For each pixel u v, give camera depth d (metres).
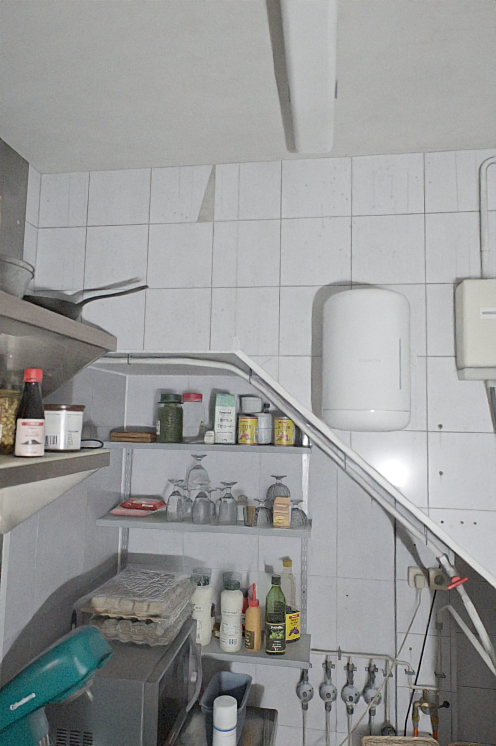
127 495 2.187
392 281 1.367
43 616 1.595
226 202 1.462
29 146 1.405
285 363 1.389
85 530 1.875
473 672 1.925
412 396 1.330
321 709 1.994
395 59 1.036
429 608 1.925
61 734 1.343
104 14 0.936
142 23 0.955
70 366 1.396
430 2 0.893
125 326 1.472
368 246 1.387
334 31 0.866
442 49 1.005
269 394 1.428
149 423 2.218
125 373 2.195
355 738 1.965
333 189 1.417
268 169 1.453
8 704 1.148
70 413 1.219
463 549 1.274
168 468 2.185
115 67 1.078
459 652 1.939
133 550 2.172
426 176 1.381
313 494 2.081
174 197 1.489
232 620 1.855
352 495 2.057
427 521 1.289
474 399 1.305
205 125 1.285
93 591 1.943
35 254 1.535
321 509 2.070
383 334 1.143
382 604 1.998
